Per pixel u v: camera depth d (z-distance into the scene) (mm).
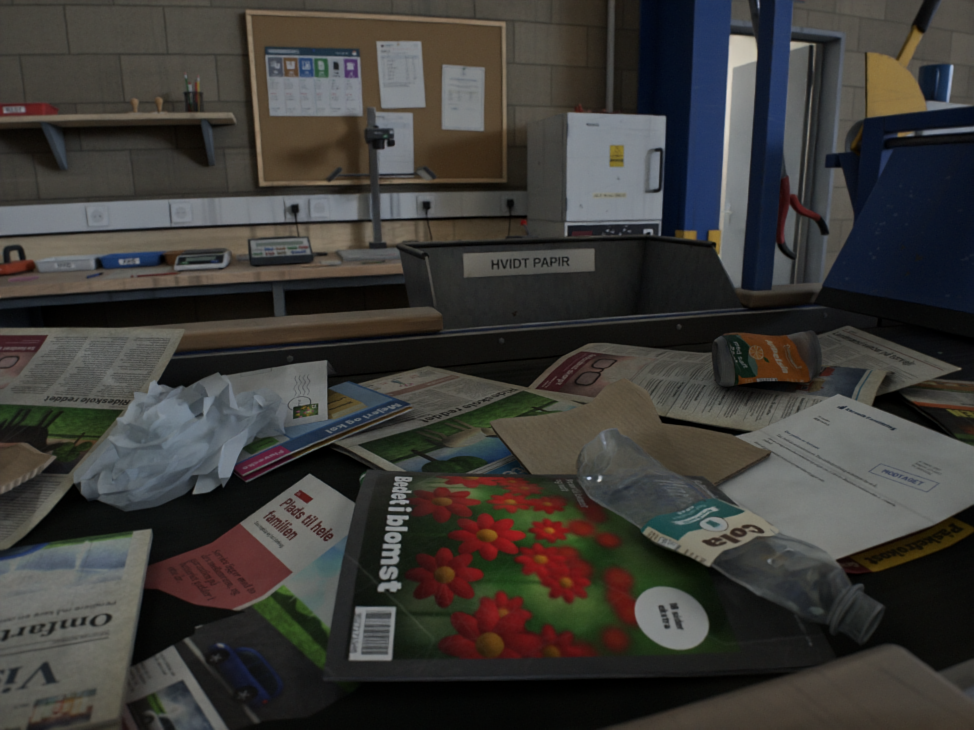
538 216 3123
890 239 1071
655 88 3374
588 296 1437
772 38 1042
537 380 875
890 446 548
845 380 715
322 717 325
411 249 1149
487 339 1004
